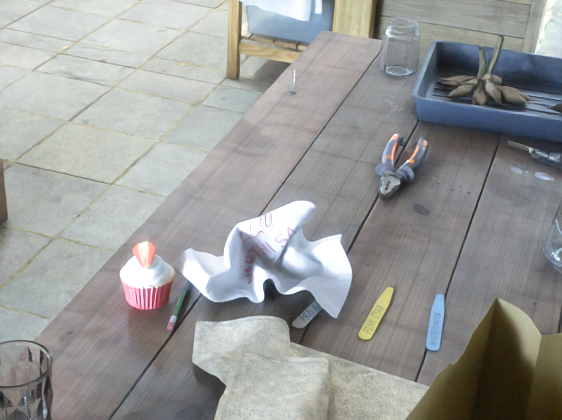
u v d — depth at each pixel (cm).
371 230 146.7
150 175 327.8
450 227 149.0
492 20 350.6
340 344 122.4
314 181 158.9
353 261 139.1
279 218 132.2
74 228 296.1
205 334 121.6
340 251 133.5
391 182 157.3
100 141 346.8
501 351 77.5
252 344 118.2
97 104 373.4
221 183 156.5
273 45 439.3
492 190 160.0
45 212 303.0
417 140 174.6
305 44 394.3
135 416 109.0
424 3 355.6
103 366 116.1
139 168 331.4
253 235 132.5
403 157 168.4
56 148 340.1
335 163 164.9
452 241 145.5
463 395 76.9
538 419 76.8
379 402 112.9
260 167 162.0
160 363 117.1
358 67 203.0
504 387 78.5
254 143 169.6
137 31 443.4
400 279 135.9
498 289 135.2
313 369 113.6
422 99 177.8
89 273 275.9
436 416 71.5
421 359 120.9
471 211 153.6
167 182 324.4
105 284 130.5
